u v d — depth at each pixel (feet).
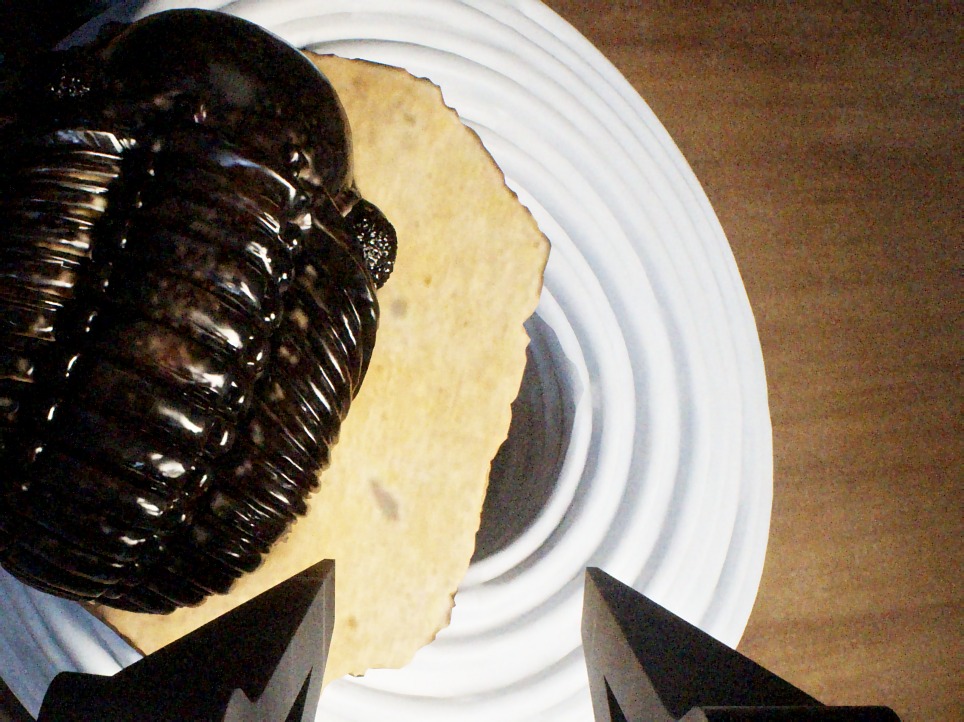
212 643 0.760
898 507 1.518
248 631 0.774
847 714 0.635
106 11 1.175
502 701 1.119
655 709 0.713
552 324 1.201
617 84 1.234
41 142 0.861
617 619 0.789
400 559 0.995
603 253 1.196
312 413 0.880
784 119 1.520
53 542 0.849
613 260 1.198
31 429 0.846
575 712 1.142
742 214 1.489
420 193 1.005
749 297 1.481
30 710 1.138
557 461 1.190
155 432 0.841
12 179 0.853
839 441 1.501
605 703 0.812
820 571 1.476
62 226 0.842
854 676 1.477
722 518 1.218
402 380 0.994
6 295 0.834
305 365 0.876
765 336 1.483
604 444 1.184
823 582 1.476
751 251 1.488
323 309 0.890
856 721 0.630
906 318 1.548
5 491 0.844
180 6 1.082
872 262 1.540
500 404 1.015
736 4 1.514
